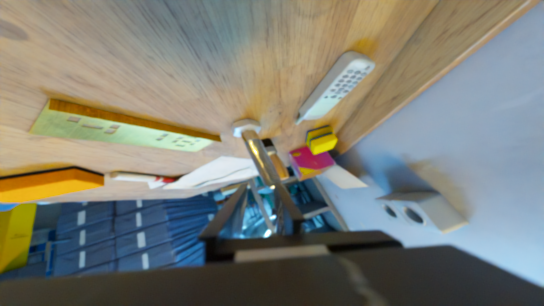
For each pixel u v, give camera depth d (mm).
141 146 229
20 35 90
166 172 354
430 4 156
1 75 104
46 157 189
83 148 195
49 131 154
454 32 155
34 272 803
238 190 91
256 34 131
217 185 675
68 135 166
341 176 555
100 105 147
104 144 200
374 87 275
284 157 576
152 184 395
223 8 107
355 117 364
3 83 108
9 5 79
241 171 532
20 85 112
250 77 172
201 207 2129
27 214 937
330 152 613
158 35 110
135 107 161
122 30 102
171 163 317
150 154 259
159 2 95
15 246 847
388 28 168
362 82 254
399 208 324
